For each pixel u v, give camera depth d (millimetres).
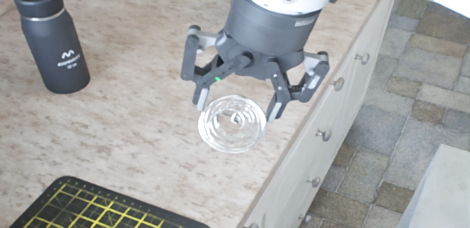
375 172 1875
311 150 1223
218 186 726
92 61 922
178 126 809
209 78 513
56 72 816
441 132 2022
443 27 2531
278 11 424
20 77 889
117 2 1059
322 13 1038
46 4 725
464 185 833
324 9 1048
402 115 2088
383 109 2112
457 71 2290
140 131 800
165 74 898
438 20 2573
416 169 1887
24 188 720
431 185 833
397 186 1831
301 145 1067
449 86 2218
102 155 764
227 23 463
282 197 1097
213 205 703
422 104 2136
